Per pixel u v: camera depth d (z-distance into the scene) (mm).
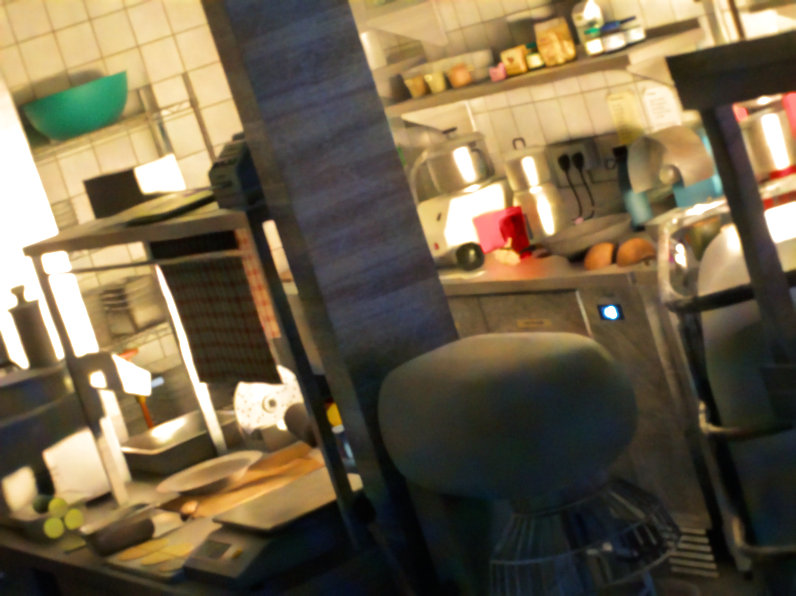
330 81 3479
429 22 7307
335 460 3594
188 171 7941
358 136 3501
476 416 3121
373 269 3509
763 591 3511
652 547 3105
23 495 4721
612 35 6108
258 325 4301
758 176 5528
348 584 3581
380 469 3508
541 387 3085
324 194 3470
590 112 6735
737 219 1912
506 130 7209
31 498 4729
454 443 3181
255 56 3418
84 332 5184
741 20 5531
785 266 3497
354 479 3738
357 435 3535
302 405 4639
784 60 1760
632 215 6184
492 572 3211
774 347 1931
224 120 8013
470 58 7245
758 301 1928
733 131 1895
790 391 1912
